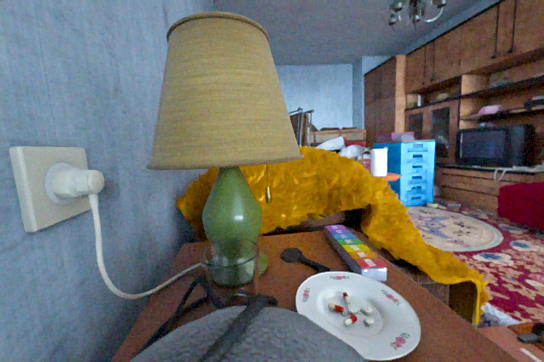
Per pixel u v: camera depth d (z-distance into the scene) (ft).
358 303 0.928
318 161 2.106
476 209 7.572
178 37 0.938
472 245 5.084
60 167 0.775
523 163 7.104
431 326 0.818
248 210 1.145
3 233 0.606
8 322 0.604
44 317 0.709
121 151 1.228
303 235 1.720
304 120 11.378
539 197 5.226
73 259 0.842
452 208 7.826
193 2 3.854
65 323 0.787
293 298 1.012
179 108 0.883
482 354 0.702
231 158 0.832
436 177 10.145
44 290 0.715
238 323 0.366
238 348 0.348
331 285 1.012
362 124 14.793
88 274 0.915
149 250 1.494
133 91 1.417
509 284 3.691
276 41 11.657
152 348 0.396
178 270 1.310
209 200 1.185
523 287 3.600
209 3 6.595
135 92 1.443
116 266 1.111
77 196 0.772
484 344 0.736
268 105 0.942
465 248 4.966
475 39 8.116
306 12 9.276
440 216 7.093
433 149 8.106
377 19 10.113
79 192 0.764
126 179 1.261
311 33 11.034
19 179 0.647
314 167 2.083
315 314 0.841
